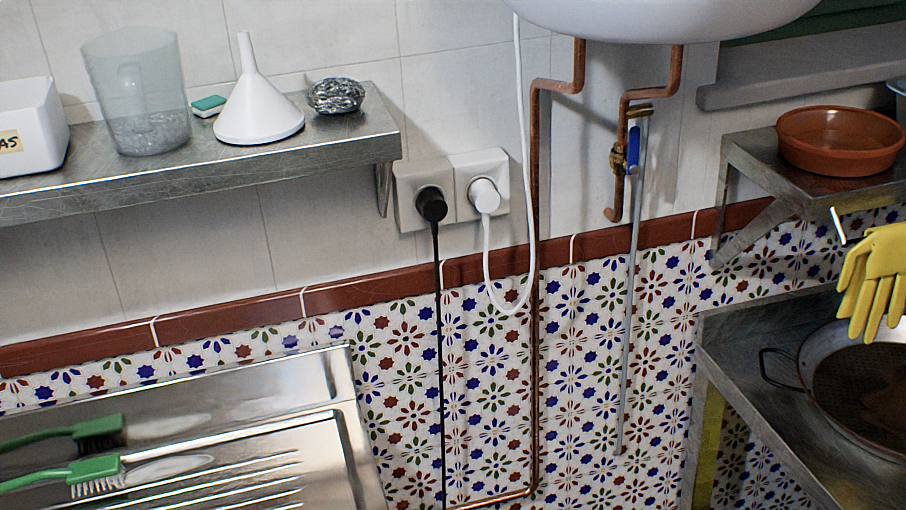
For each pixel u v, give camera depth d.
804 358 1.315
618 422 1.461
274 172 0.906
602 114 1.180
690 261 1.351
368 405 1.316
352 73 1.055
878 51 1.277
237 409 1.225
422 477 1.423
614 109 1.181
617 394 1.451
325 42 1.027
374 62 1.056
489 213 1.135
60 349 1.119
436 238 1.132
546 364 1.374
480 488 1.473
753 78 1.213
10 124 0.844
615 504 1.591
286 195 1.111
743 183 1.305
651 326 1.396
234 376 1.196
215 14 0.978
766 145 1.211
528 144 1.171
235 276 1.148
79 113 0.990
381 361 1.282
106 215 1.058
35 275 1.071
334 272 1.187
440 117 1.116
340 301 1.201
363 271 1.199
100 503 1.138
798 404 1.269
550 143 1.180
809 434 1.215
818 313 1.429
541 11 0.776
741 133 1.249
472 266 1.232
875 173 1.114
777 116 1.261
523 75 1.119
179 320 1.146
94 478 1.143
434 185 1.116
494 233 1.227
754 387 1.305
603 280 1.321
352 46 1.039
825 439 1.205
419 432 1.372
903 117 1.205
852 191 1.087
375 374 1.291
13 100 0.926
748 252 1.374
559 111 1.159
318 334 1.227
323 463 1.178
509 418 1.411
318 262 1.172
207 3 0.969
